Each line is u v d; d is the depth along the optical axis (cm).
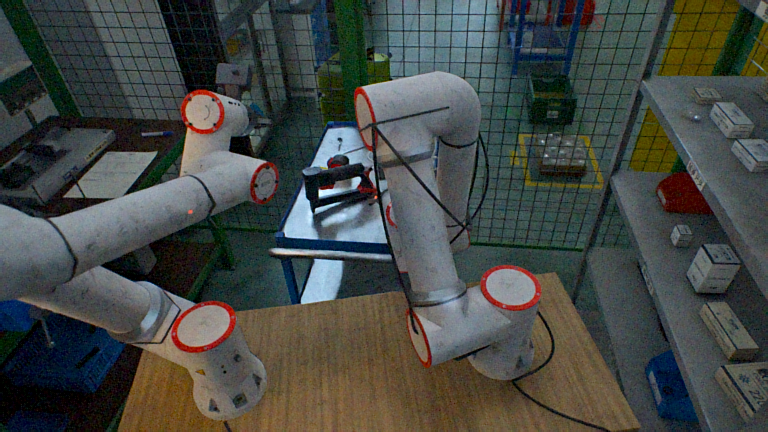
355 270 179.4
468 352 93.1
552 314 114.9
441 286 88.7
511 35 452.9
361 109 87.0
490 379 102.5
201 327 89.5
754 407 95.7
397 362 106.5
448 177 101.5
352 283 174.5
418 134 84.1
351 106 203.0
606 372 102.8
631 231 142.7
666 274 128.4
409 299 89.9
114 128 208.3
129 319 86.2
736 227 91.7
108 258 63.9
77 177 180.2
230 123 92.0
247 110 102.0
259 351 110.1
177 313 91.5
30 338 193.9
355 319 116.0
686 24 226.4
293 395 101.4
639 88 143.1
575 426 94.2
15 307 119.1
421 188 86.1
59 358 197.6
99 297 79.1
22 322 120.5
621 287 172.3
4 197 166.6
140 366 108.4
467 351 91.8
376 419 96.7
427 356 89.5
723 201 97.7
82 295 76.3
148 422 98.2
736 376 100.8
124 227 64.6
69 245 58.2
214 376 90.8
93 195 170.9
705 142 114.5
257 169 85.5
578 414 96.0
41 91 187.4
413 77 86.5
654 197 153.4
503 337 93.8
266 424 96.8
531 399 98.1
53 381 185.0
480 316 90.5
